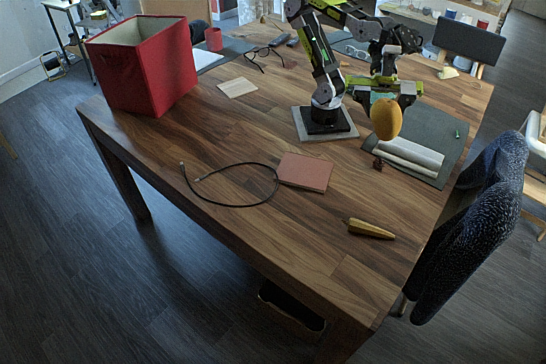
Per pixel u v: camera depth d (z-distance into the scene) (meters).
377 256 0.690
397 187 0.830
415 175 0.856
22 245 1.555
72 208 1.747
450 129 1.007
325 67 0.848
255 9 3.011
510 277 1.405
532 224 1.626
